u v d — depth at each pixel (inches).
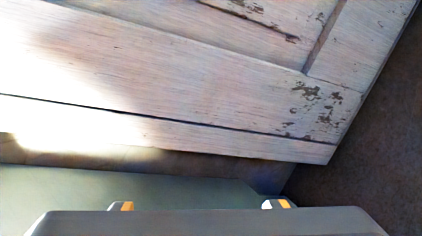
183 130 34.51
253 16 33.65
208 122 35.49
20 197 28.46
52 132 28.72
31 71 26.20
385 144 43.94
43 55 26.17
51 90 27.42
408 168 42.53
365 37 41.06
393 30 42.88
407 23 43.63
